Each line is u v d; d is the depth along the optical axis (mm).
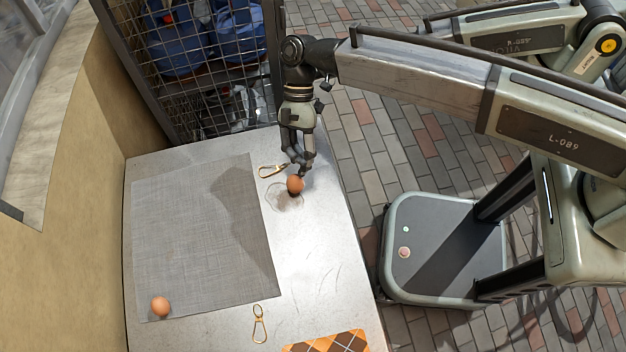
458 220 1254
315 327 581
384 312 1320
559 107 314
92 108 639
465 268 1155
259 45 879
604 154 298
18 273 326
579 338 1191
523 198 1013
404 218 1260
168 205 695
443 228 1238
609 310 1244
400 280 1139
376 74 464
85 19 694
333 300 607
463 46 370
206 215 685
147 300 588
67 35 662
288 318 589
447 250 1193
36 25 575
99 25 688
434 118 1842
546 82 338
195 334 565
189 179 728
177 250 644
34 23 568
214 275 622
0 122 462
